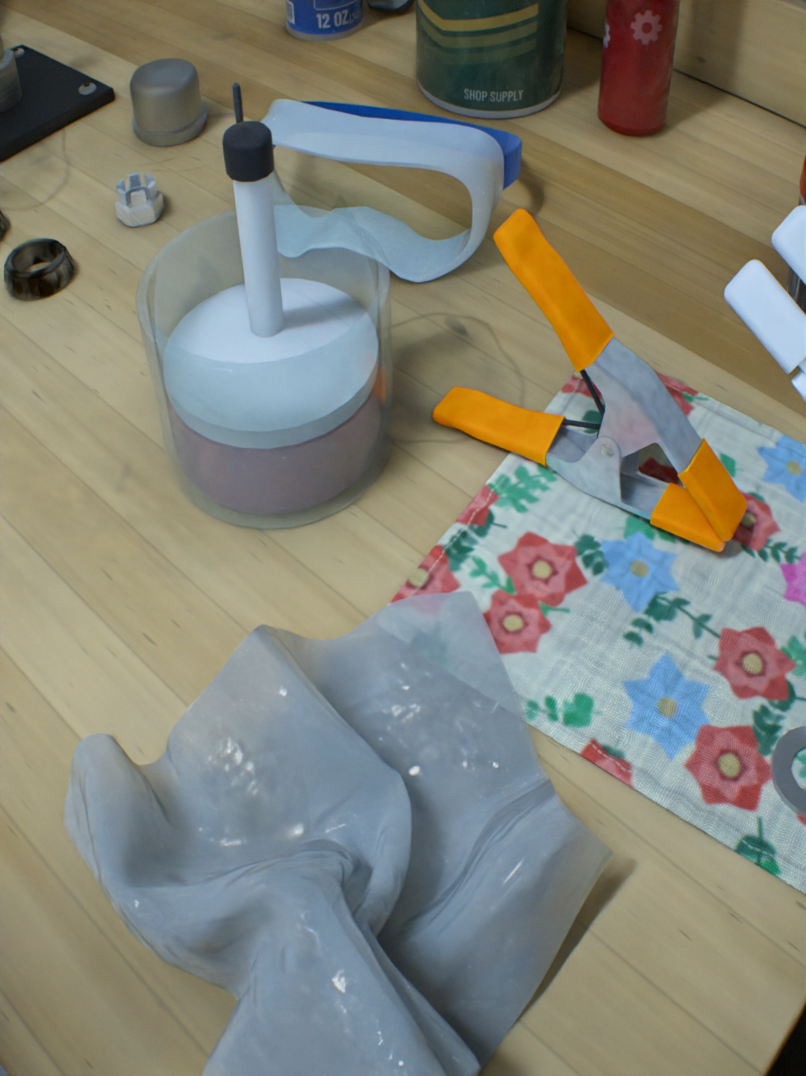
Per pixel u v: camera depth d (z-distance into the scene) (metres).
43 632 0.442
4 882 0.369
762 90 0.725
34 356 0.561
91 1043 0.332
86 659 0.433
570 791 0.391
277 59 0.788
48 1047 0.331
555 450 0.493
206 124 0.722
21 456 0.511
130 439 0.517
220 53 0.799
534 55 0.690
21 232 0.641
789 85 0.707
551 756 0.401
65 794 0.393
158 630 0.442
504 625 0.439
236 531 0.477
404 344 0.559
